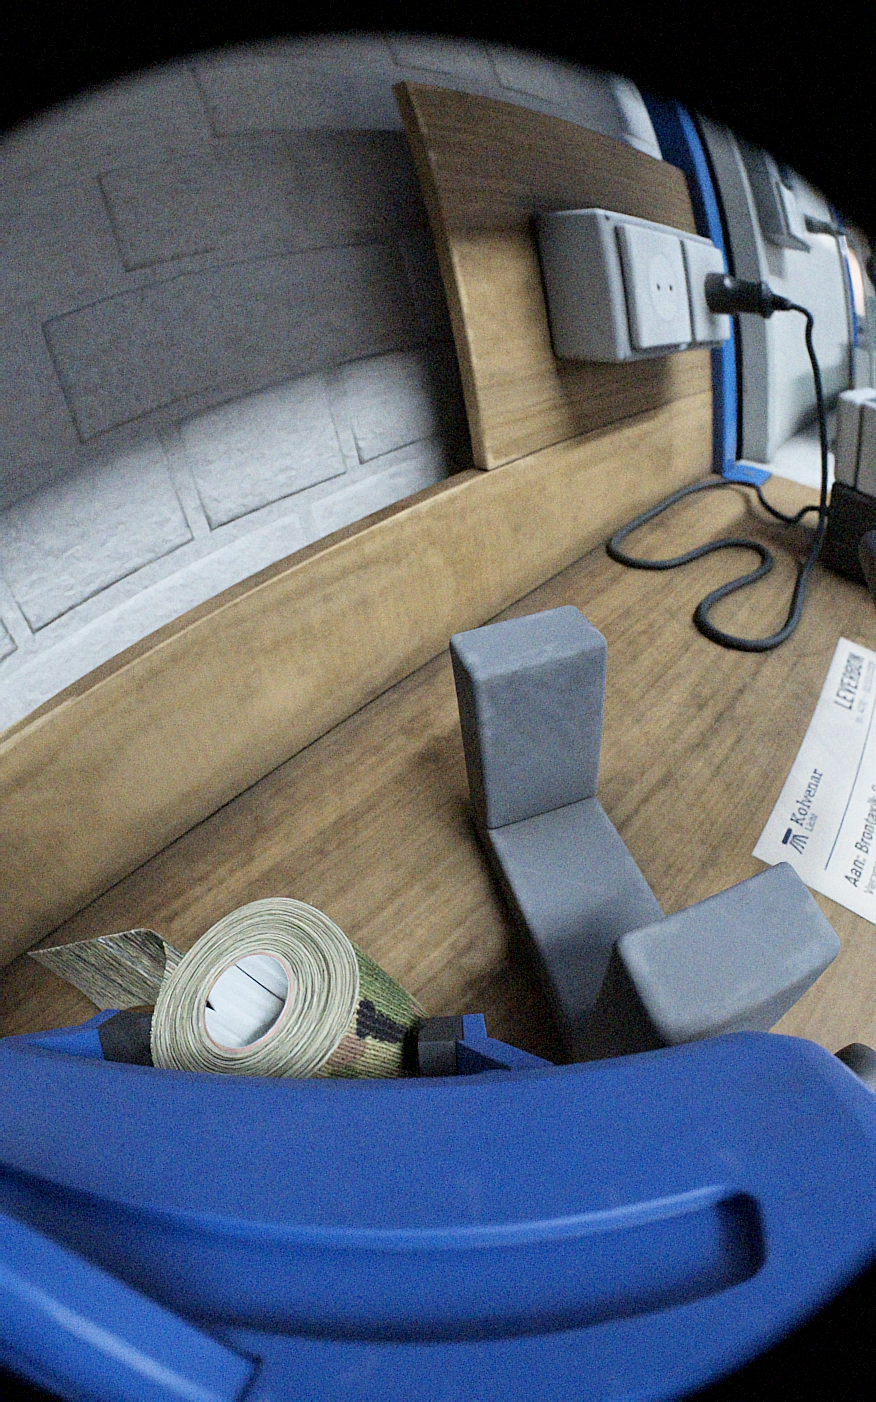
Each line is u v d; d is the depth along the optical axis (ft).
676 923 0.356
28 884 0.804
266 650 0.922
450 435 1.217
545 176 0.753
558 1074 0.244
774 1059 0.202
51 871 0.825
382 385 1.036
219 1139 0.209
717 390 1.507
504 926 0.738
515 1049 0.333
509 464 1.082
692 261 0.852
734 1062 0.212
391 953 0.745
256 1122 0.224
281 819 0.961
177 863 0.936
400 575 1.032
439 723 1.050
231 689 0.911
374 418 1.066
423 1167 0.185
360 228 0.825
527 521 1.190
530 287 0.890
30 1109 0.216
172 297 0.711
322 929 0.424
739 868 0.702
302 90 0.554
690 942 0.343
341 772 1.012
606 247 0.739
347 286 0.875
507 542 1.178
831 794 0.733
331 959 0.401
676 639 1.087
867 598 1.061
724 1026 0.309
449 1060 0.364
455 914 0.768
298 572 0.894
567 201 0.818
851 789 0.726
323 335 0.906
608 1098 0.212
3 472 0.696
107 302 0.655
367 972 0.395
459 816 0.889
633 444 1.333
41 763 0.748
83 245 0.572
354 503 1.141
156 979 0.602
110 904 0.897
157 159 0.543
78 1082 0.251
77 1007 0.759
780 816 0.737
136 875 0.933
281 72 0.502
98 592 0.896
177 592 0.987
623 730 0.941
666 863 0.742
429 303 0.999
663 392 1.330
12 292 0.550
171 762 0.895
